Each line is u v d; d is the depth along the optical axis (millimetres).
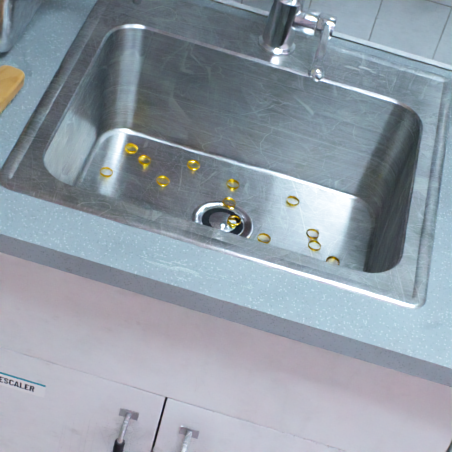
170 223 1518
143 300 1517
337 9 1872
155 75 1856
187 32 1822
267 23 1811
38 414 1700
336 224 1861
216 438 1655
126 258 1463
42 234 1464
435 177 1688
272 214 1848
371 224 1877
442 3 1830
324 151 1878
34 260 1468
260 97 1843
